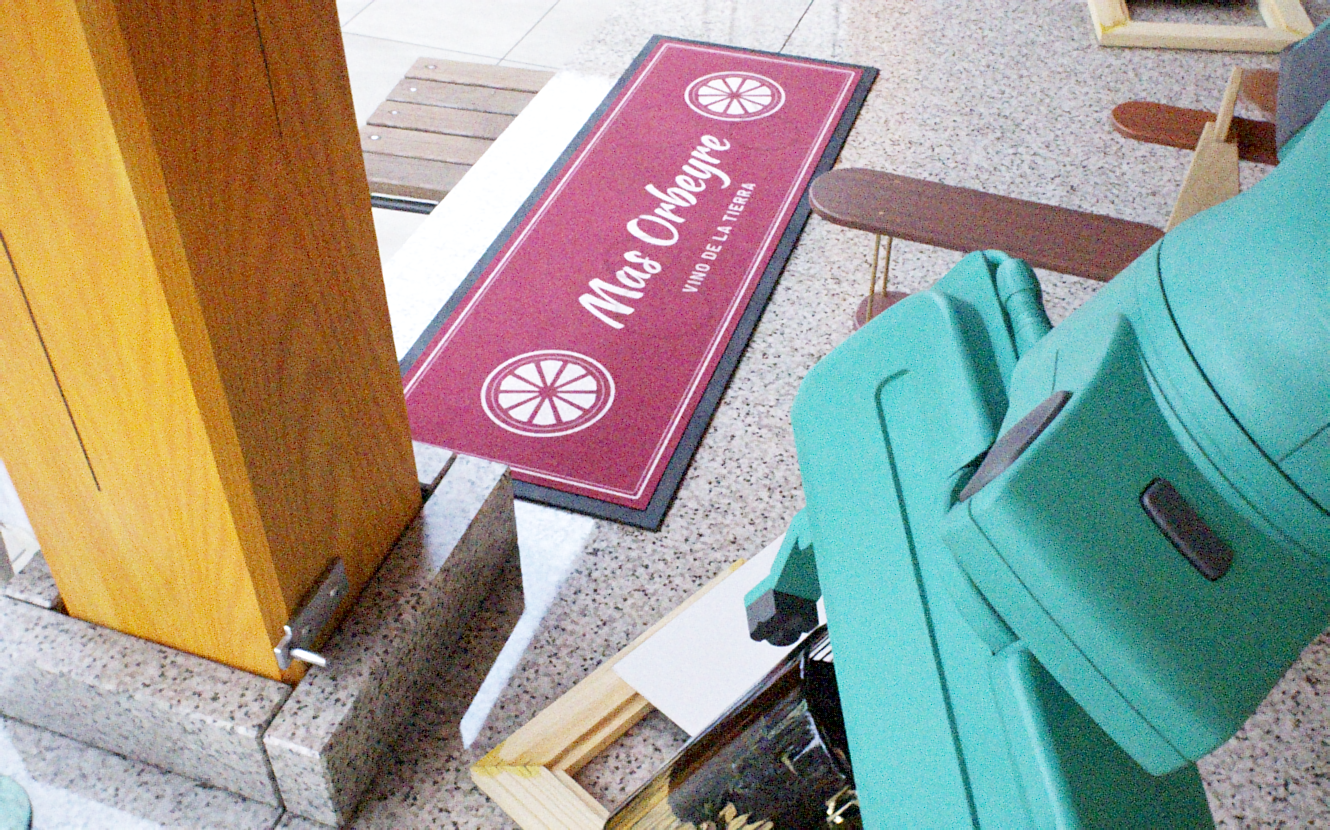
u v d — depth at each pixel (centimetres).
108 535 63.6
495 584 78.9
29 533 119.0
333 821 66.6
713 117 118.6
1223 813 67.5
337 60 57.5
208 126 50.3
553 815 65.9
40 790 68.7
